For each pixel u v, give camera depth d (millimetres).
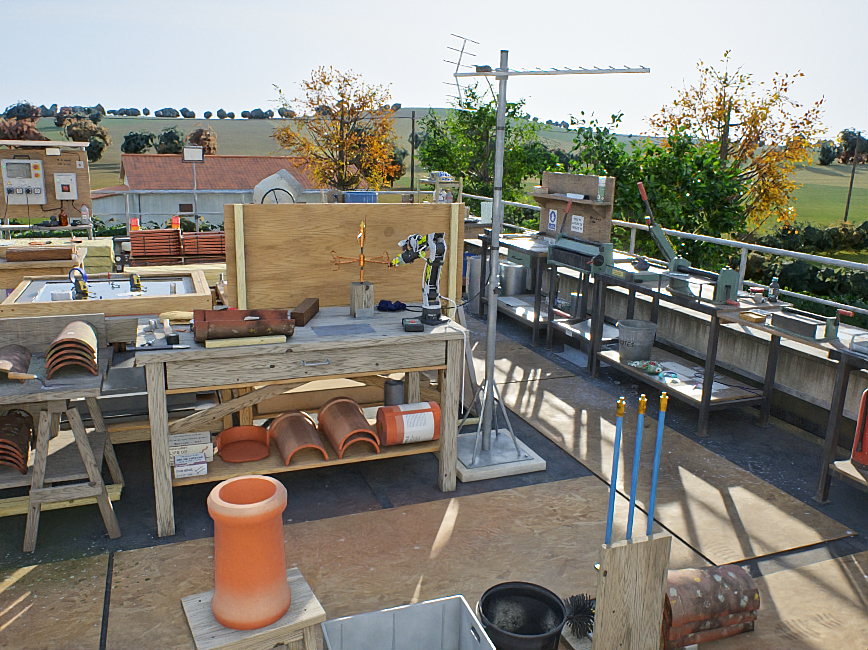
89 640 2482
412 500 3539
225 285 4112
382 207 3922
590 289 6786
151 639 2495
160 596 2731
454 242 4095
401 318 3655
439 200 9426
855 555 3135
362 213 3890
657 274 5064
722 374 4962
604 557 2240
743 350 5034
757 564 3064
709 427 4580
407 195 9948
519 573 2938
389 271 4025
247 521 1808
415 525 3289
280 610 1920
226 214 3638
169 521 3154
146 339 3153
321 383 4269
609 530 2285
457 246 4137
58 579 2819
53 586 2775
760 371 4902
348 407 3728
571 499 3571
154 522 3274
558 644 2308
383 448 3605
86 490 3011
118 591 2754
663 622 2467
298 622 1920
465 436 4195
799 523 3395
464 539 3182
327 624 2242
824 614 2725
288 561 2980
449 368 3474
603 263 5455
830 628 2645
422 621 2361
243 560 1845
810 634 2609
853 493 3732
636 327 5395
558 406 4857
